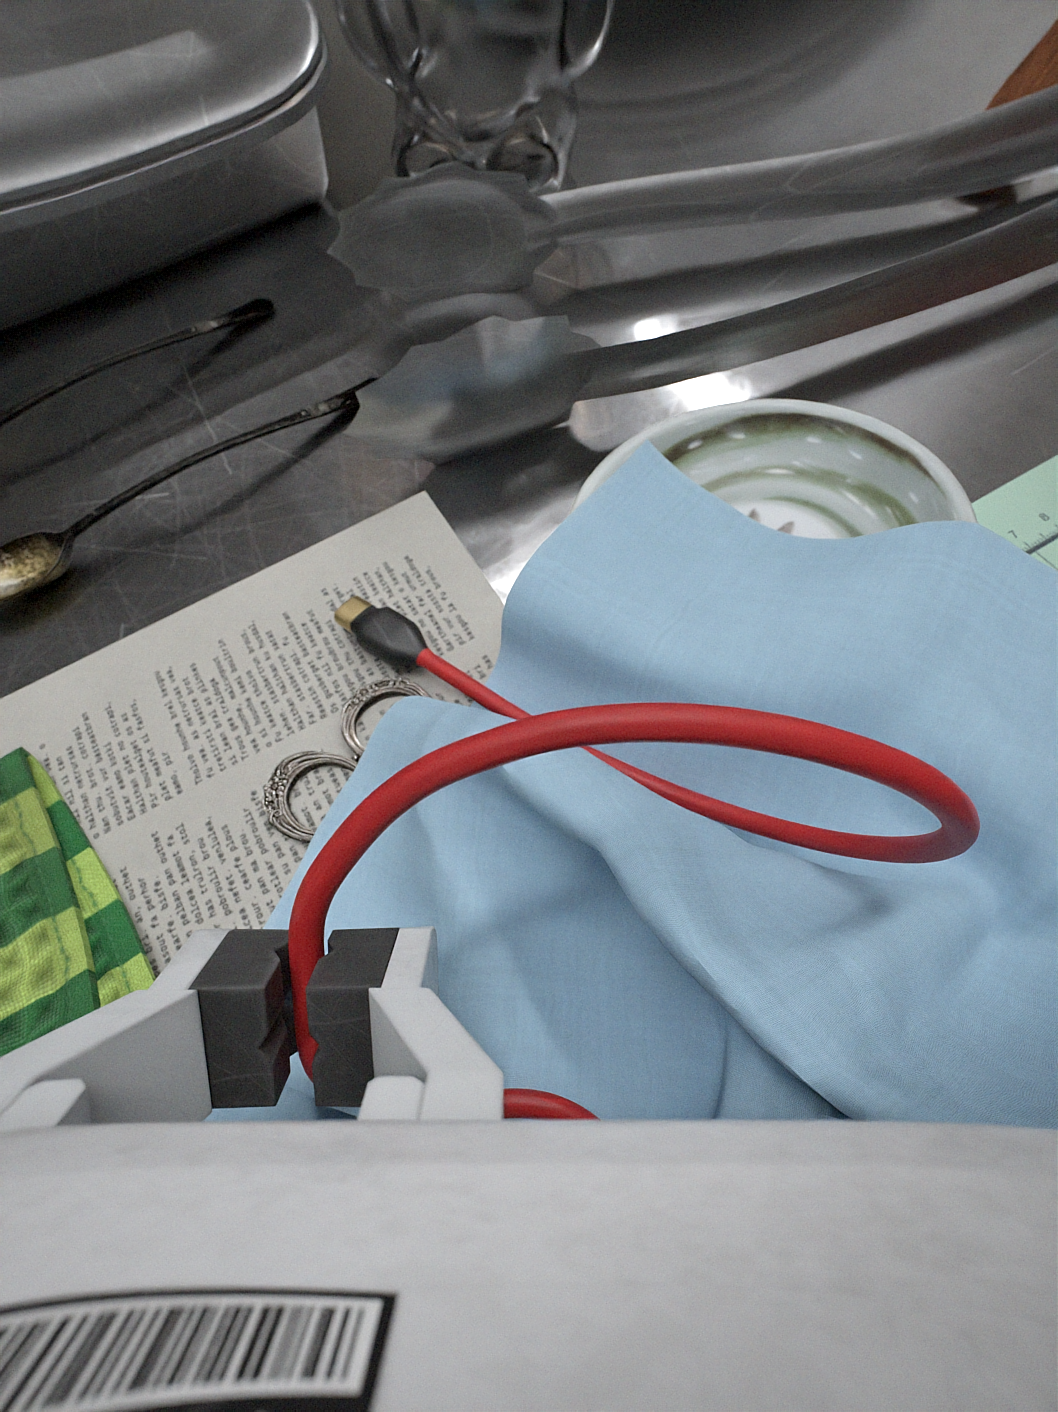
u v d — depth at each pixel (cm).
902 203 26.7
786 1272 5.2
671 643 17.5
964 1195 5.8
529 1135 6.4
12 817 19.4
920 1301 5.1
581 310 27.2
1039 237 24.5
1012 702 16.1
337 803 19.1
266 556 23.6
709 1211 5.6
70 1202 5.8
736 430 21.6
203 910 18.6
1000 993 14.2
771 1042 11.9
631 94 32.8
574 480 23.7
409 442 23.1
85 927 18.3
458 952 15.3
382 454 23.6
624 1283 5.1
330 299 29.0
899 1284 5.2
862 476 20.7
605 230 26.7
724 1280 5.2
